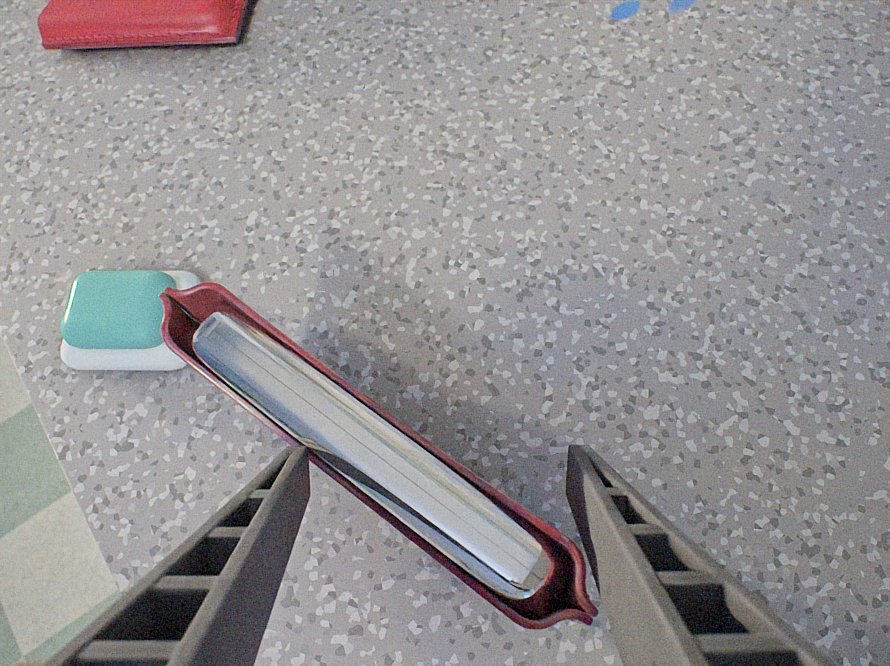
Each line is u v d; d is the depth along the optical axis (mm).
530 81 243
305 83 250
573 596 104
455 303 209
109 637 69
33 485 1131
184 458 195
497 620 172
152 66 259
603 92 239
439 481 108
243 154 238
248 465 193
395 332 206
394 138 236
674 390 193
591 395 194
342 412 113
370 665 170
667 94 236
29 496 1124
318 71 252
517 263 213
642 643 78
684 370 196
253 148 239
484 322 206
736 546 175
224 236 225
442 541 105
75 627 1035
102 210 233
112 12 251
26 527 1103
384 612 175
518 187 225
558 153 229
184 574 83
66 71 261
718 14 250
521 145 232
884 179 217
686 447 187
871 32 242
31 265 226
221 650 72
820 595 169
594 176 225
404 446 111
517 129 234
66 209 234
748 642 67
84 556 1078
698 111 233
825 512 177
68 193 237
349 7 264
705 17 250
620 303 205
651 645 74
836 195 216
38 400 205
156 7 250
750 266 207
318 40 258
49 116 252
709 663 66
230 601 76
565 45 249
